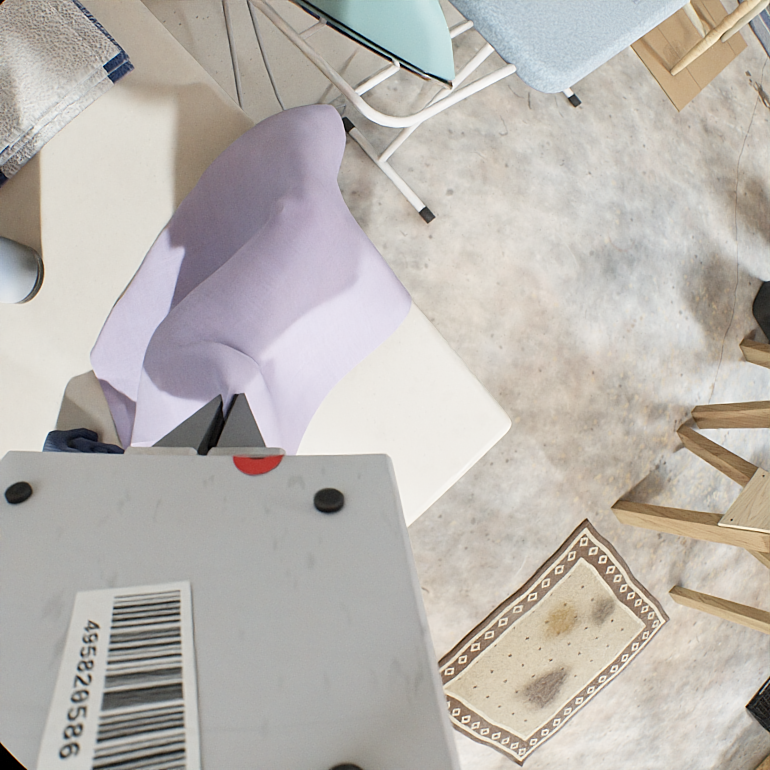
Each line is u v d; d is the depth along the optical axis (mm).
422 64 276
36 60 201
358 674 56
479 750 1385
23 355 234
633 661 1497
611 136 1291
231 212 236
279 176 201
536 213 1253
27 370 236
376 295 244
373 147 1128
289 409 225
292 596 67
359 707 51
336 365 248
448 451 296
